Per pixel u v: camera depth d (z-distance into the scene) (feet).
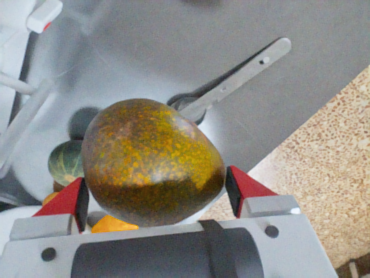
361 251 7.076
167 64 1.133
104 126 0.529
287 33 1.025
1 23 0.709
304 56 1.076
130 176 0.493
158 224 0.569
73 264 0.366
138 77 1.179
